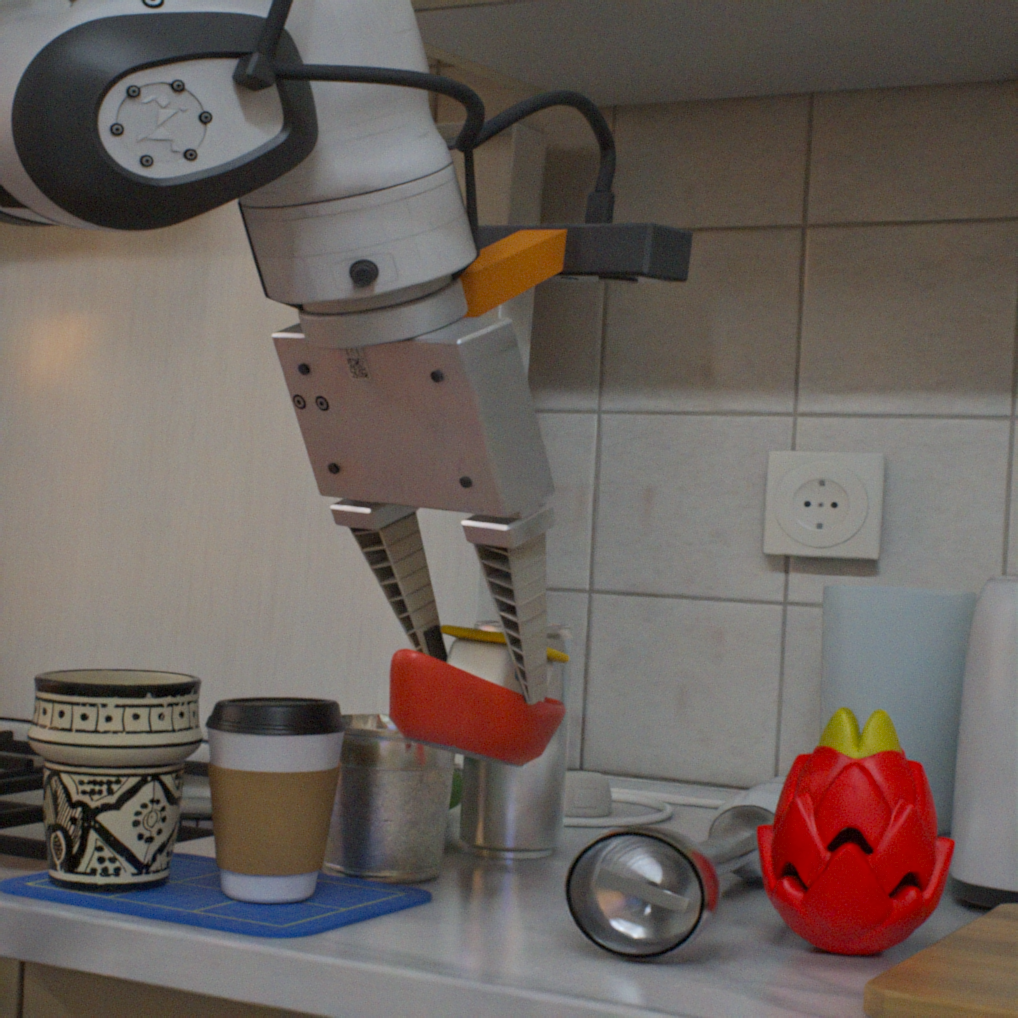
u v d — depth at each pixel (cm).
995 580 104.4
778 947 92.8
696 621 145.8
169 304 162.9
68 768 98.0
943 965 84.0
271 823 95.9
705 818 130.0
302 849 96.7
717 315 145.3
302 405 90.3
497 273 89.3
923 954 85.9
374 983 86.1
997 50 125.1
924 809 90.9
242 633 157.2
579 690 150.3
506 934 93.4
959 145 136.9
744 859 101.7
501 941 91.9
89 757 97.0
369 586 151.9
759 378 143.7
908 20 118.3
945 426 137.2
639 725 147.9
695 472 146.0
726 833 102.4
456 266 83.1
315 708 96.5
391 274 81.5
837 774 90.7
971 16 116.8
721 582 144.9
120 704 97.0
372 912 96.0
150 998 96.9
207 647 158.7
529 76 138.1
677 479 146.7
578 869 89.9
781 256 143.0
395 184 80.5
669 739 146.8
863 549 137.8
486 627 113.2
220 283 160.6
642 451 148.0
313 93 78.3
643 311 148.1
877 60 129.2
